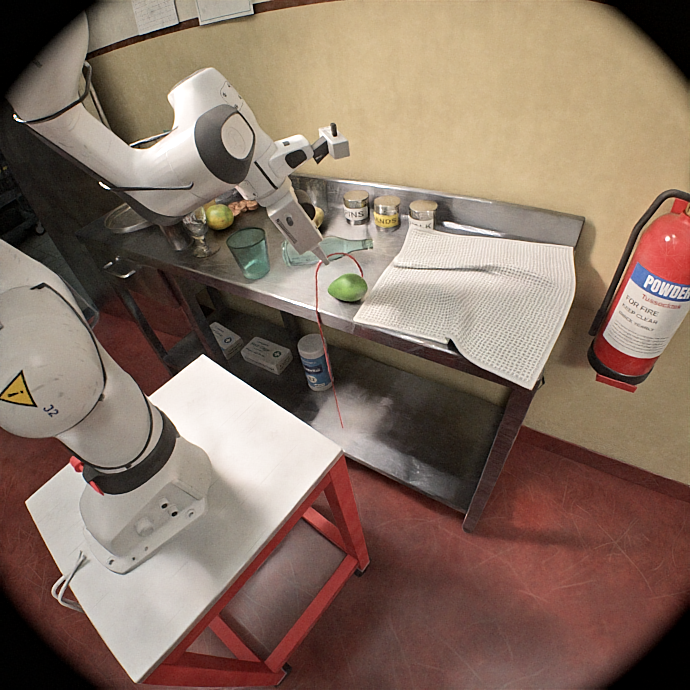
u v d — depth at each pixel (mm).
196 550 503
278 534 538
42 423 275
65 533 529
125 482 452
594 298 899
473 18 640
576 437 1252
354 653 994
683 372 884
